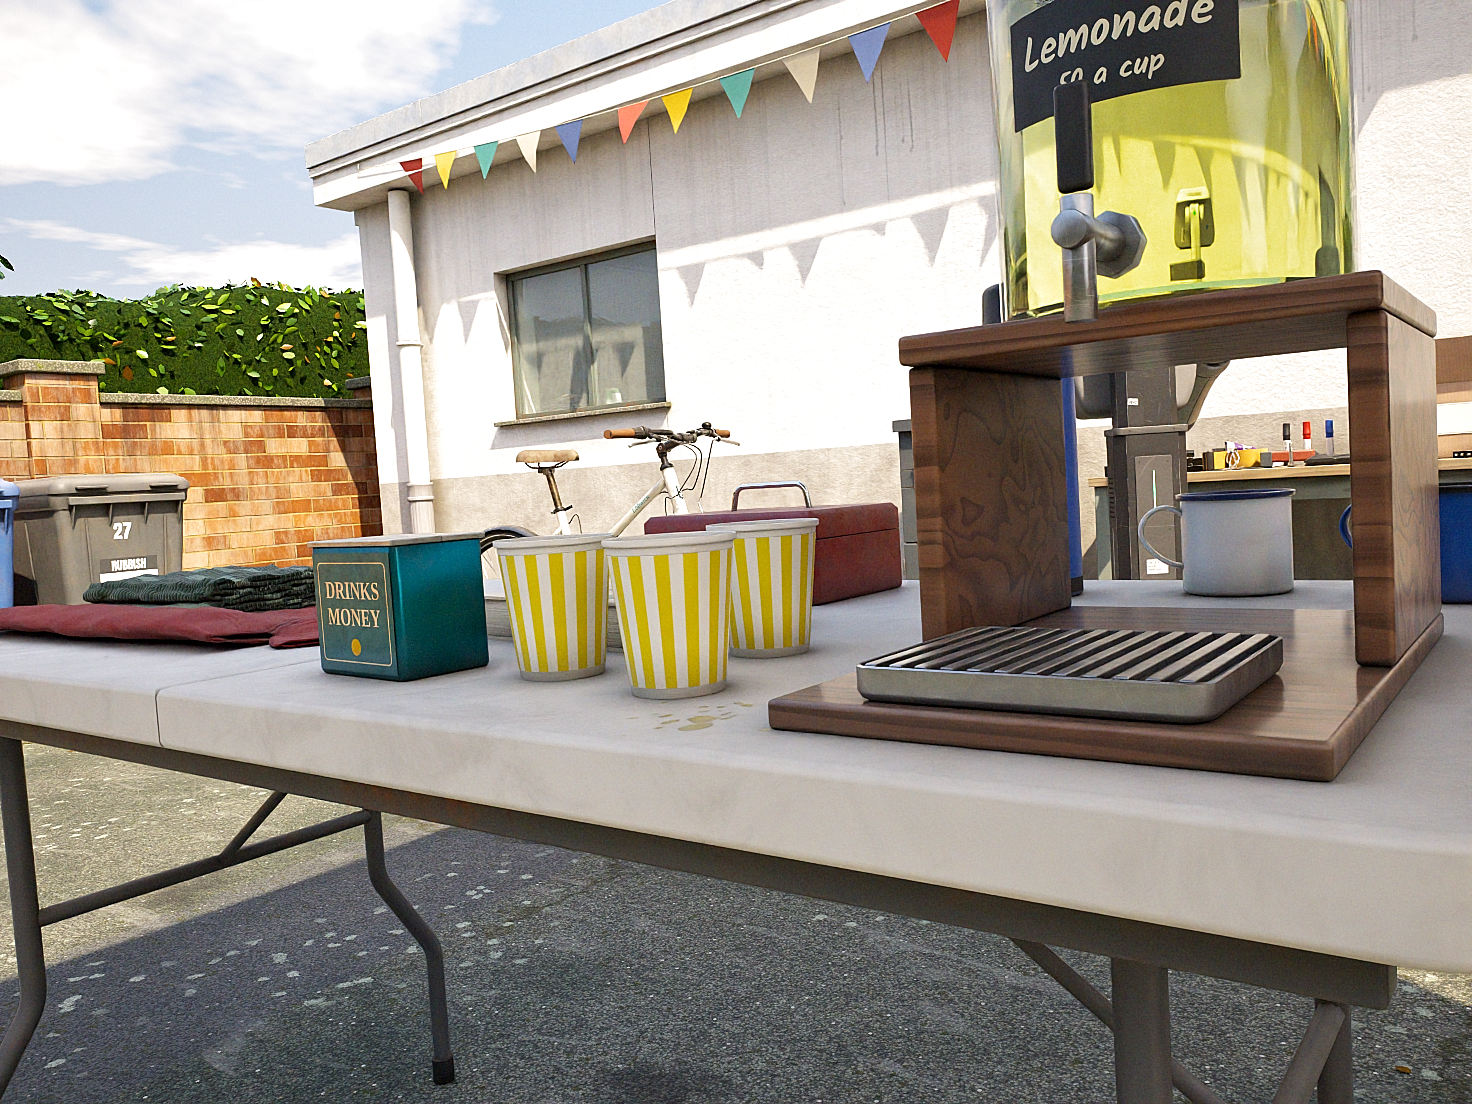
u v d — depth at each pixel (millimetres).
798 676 653
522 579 681
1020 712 456
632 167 4813
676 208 4692
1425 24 3111
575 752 528
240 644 985
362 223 5920
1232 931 360
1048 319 567
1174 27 537
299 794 737
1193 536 907
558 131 4747
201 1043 1853
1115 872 380
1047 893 395
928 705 480
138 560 4864
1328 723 406
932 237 4027
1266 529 879
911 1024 1770
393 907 1614
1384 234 3210
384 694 679
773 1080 1630
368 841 1585
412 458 5636
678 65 4363
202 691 735
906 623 854
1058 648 505
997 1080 1593
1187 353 647
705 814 484
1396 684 499
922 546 630
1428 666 570
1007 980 1901
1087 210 510
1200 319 524
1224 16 533
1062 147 514
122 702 789
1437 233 3135
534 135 4826
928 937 2097
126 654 963
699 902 2344
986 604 668
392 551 714
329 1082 1702
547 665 687
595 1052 1743
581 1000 1925
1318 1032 822
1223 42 534
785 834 460
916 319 4091
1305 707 434
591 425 5079
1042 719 441
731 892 2390
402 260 5574
